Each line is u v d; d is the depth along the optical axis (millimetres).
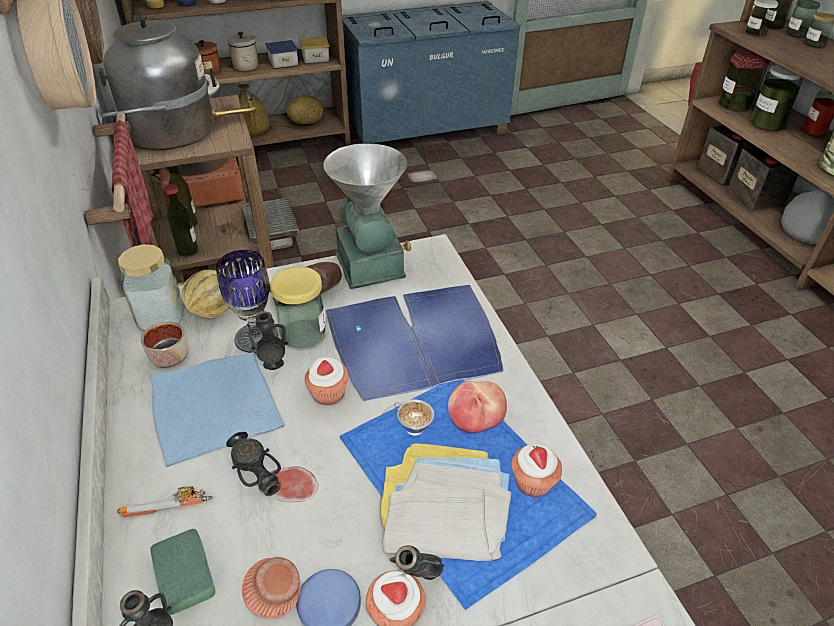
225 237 2238
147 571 879
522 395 1125
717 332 2481
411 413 1071
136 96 1774
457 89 3423
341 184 1187
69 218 1208
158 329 1178
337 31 3160
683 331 2483
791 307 2595
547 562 896
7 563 648
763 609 1680
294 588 803
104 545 906
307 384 1079
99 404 1051
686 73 4370
